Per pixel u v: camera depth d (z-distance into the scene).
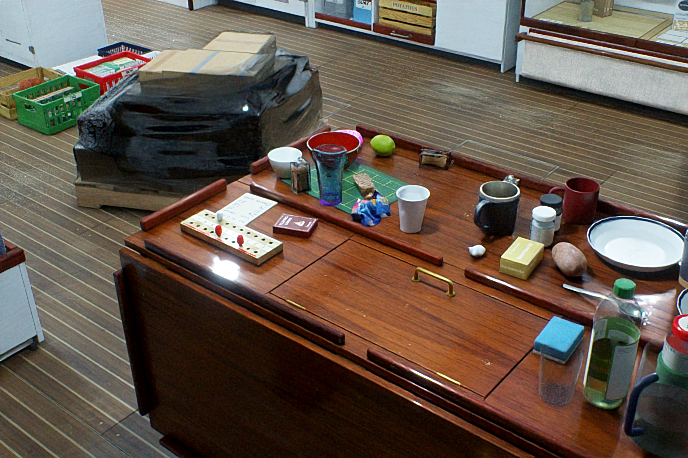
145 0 6.462
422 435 1.556
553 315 1.716
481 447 1.465
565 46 4.475
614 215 2.061
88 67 4.679
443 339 1.655
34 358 2.784
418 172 2.278
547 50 4.565
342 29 5.685
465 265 1.880
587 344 1.634
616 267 1.864
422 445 1.569
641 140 4.151
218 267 1.891
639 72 4.289
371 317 1.720
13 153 4.146
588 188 2.046
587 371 1.472
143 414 2.233
